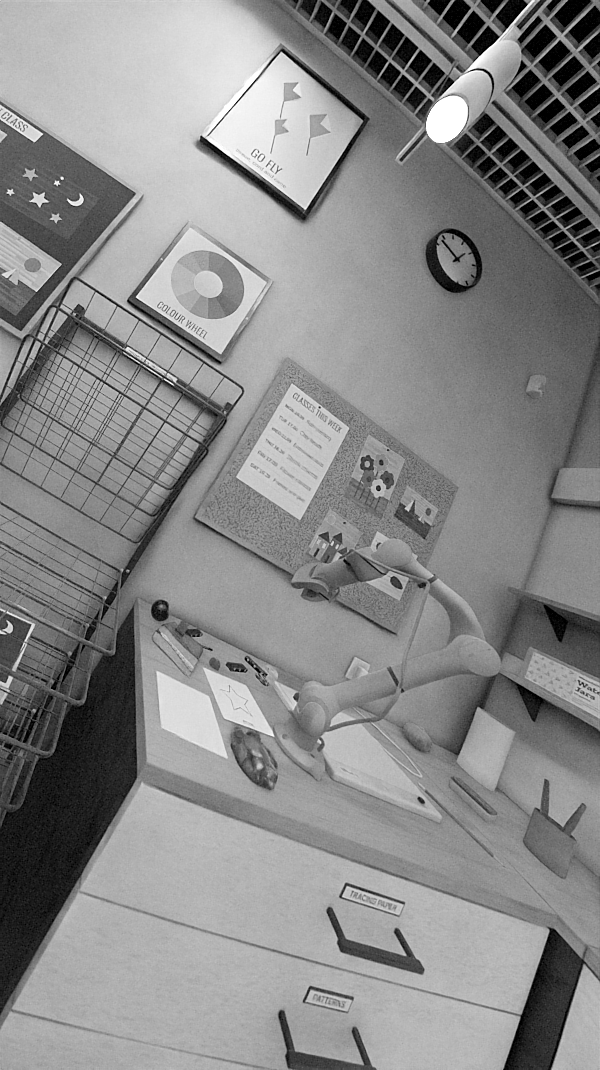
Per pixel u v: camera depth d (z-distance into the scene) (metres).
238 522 0.963
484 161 1.399
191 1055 0.361
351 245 1.172
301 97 1.173
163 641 0.683
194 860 0.383
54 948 0.341
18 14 0.968
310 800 0.468
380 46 1.175
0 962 0.385
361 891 0.427
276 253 1.096
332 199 1.173
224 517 0.955
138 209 1.000
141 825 0.373
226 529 0.954
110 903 0.358
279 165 1.119
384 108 1.284
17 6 0.970
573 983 0.460
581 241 1.355
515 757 0.980
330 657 1.017
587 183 1.170
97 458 0.840
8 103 0.918
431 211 1.287
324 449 1.046
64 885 0.369
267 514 0.985
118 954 0.354
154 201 1.014
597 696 0.821
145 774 0.379
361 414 1.092
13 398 0.836
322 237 1.146
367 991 0.418
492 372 1.283
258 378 1.039
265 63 1.137
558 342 1.403
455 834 0.584
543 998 0.473
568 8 1.160
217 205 1.063
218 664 0.731
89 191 0.948
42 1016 0.331
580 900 0.587
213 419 0.995
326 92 1.204
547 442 1.328
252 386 1.032
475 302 1.296
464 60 1.079
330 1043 0.400
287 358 1.046
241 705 0.631
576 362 1.422
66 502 0.849
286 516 0.998
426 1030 0.433
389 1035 0.420
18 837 0.597
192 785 0.390
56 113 0.968
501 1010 0.467
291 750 0.550
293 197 1.119
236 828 0.398
